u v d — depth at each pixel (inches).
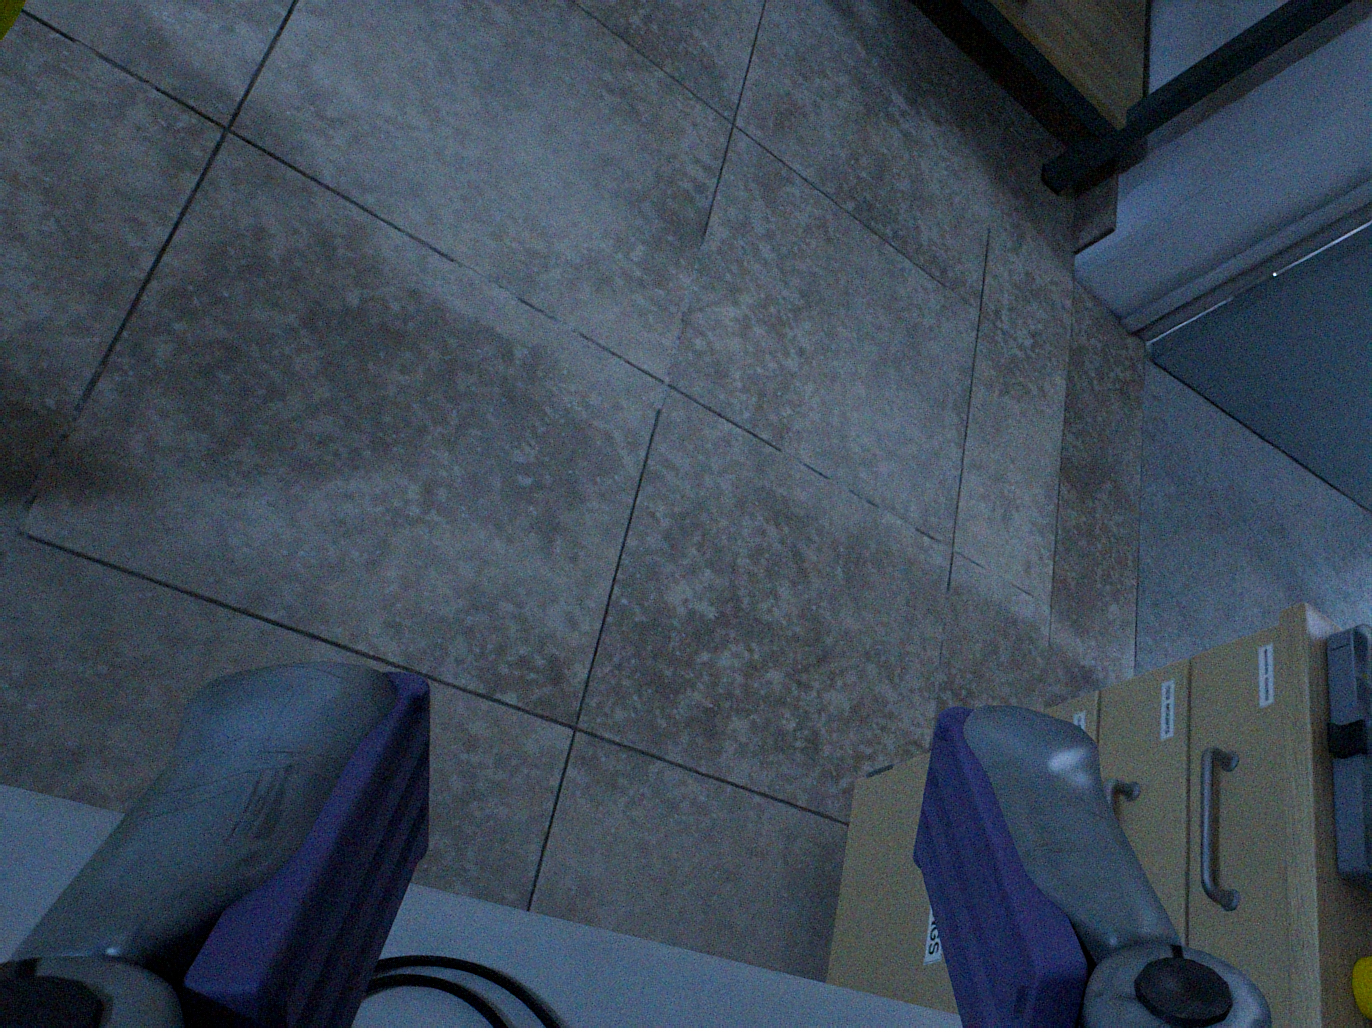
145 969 2.49
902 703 65.99
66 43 43.95
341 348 48.40
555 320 56.21
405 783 3.50
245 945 2.64
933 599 70.05
